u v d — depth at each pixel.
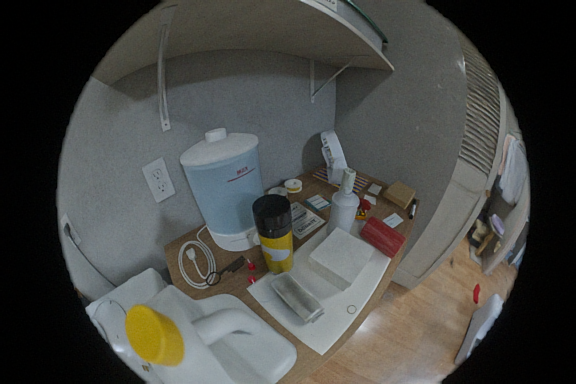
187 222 0.418
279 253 0.279
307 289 0.300
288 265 0.320
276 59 0.366
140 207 0.280
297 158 0.655
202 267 0.332
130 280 0.194
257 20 0.132
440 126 0.348
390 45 0.299
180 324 0.064
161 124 0.252
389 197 0.504
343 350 0.591
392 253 0.312
